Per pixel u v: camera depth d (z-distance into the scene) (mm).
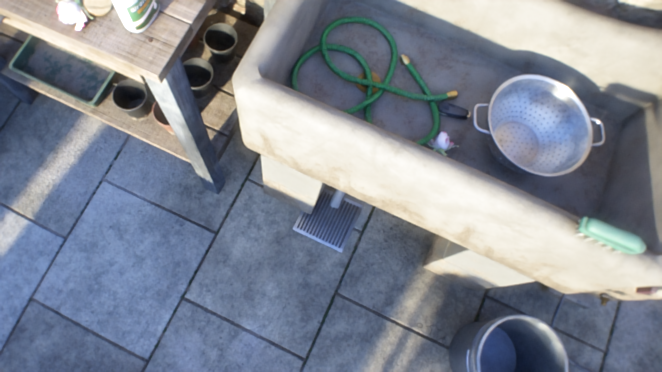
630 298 1368
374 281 1565
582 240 778
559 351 1269
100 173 1654
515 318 1319
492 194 793
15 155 1668
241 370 1485
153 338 1508
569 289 998
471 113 1066
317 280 1563
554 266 919
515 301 1552
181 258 1577
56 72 1491
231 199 1634
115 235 1595
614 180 991
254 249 1588
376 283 1563
